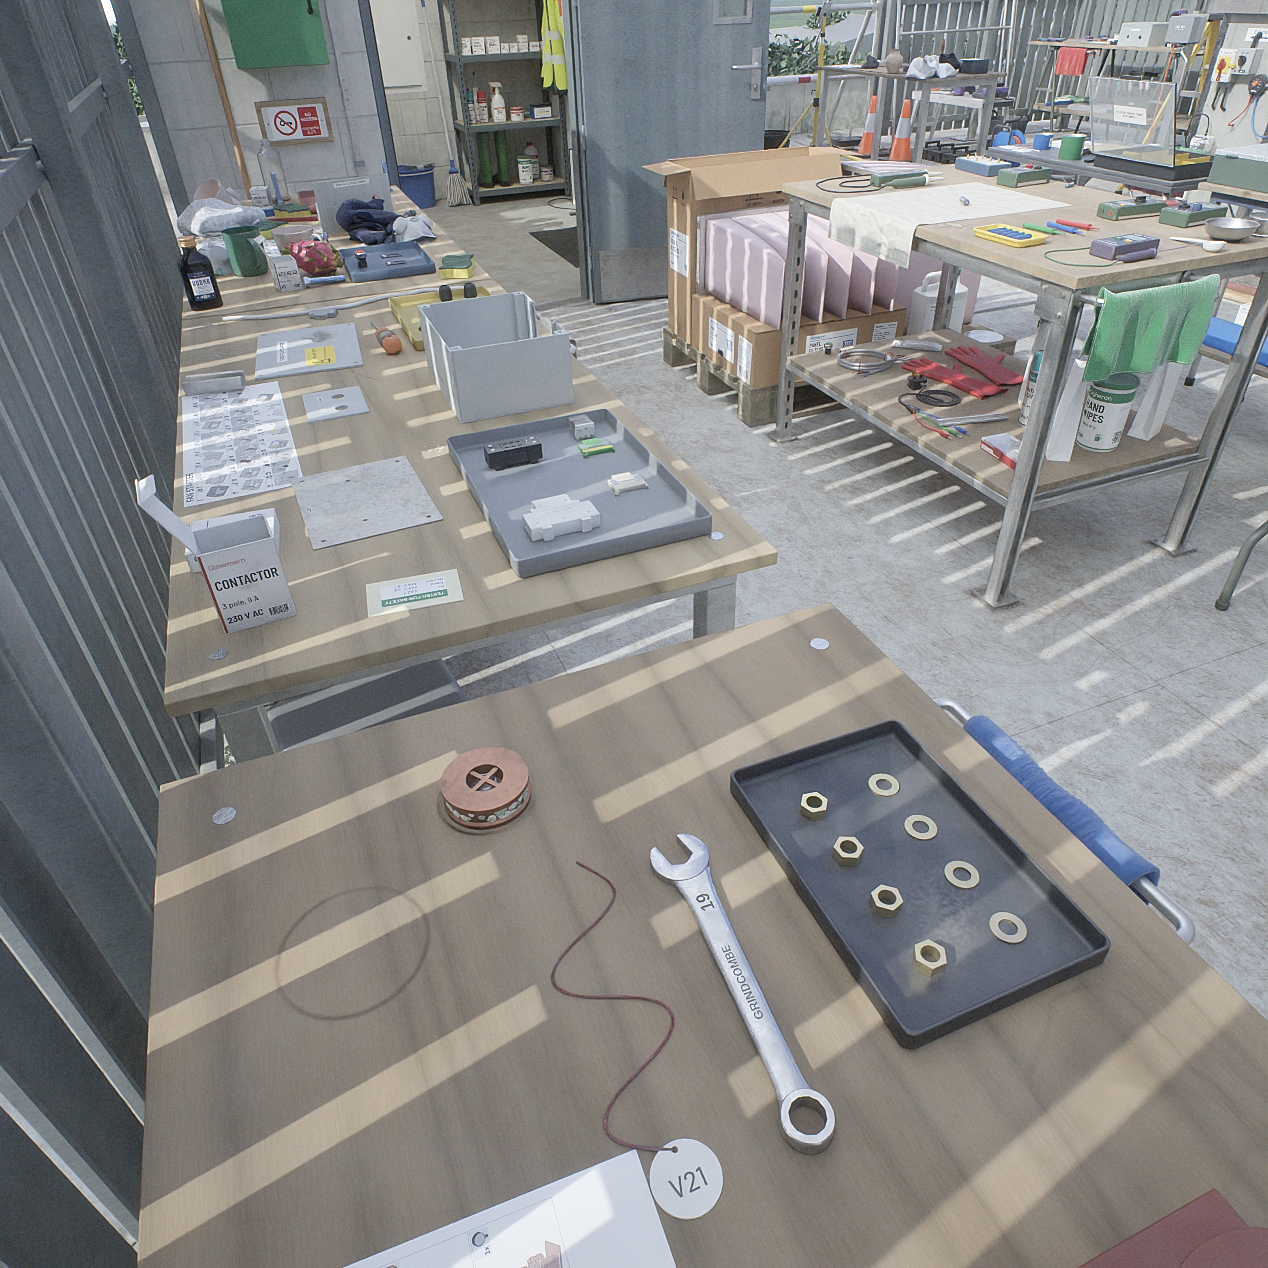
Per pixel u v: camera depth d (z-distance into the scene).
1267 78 4.058
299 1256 0.460
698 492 1.132
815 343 3.148
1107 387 2.216
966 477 2.277
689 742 0.762
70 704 0.732
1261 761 1.818
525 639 2.227
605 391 1.420
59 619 1.047
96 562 1.265
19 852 0.784
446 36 6.316
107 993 0.897
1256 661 2.077
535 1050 0.546
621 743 0.763
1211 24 5.779
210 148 3.594
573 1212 0.473
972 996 0.562
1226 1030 0.544
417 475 1.194
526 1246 0.461
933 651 2.142
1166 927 0.603
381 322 1.747
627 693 0.817
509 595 0.953
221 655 0.880
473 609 0.934
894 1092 0.519
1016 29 8.149
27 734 0.677
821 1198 0.475
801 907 0.624
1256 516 2.617
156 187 2.578
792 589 2.375
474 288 1.805
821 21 6.556
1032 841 0.665
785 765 0.725
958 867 0.642
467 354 1.278
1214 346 2.909
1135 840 1.663
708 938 0.598
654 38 3.900
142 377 1.649
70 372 1.399
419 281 1.983
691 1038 0.549
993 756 0.786
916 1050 0.539
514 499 1.122
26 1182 0.654
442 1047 0.549
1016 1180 0.480
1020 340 3.909
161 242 2.654
